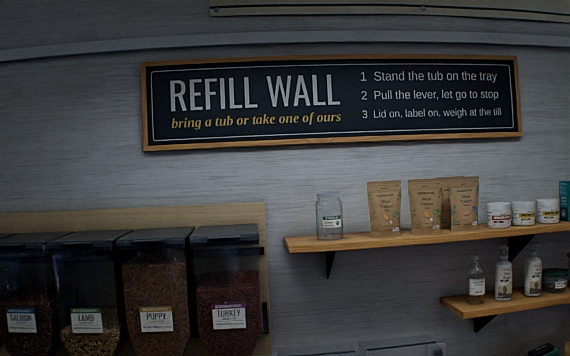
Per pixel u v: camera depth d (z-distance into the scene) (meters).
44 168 1.795
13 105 1.781
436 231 1.725
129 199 1.823
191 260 1.708
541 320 1.962
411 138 1.873
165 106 1.808
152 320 1.504
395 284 1.906
